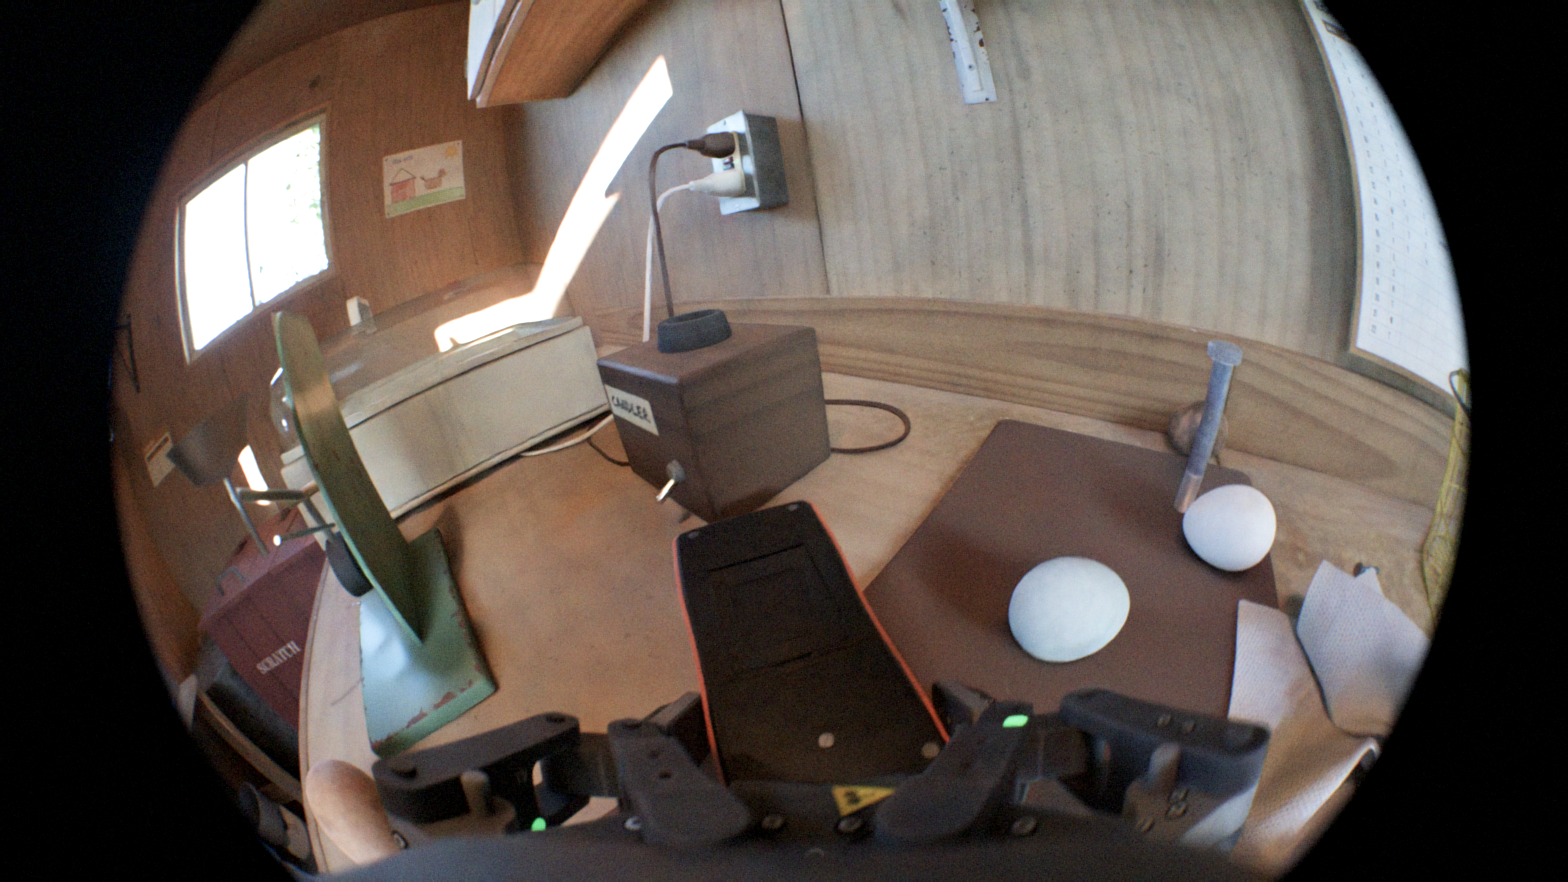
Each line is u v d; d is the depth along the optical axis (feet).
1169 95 0.441
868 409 1.153
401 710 0.321
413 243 2.741
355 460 0.566
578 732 0.230
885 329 1.240
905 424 1.020
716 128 1.166
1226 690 0.227
